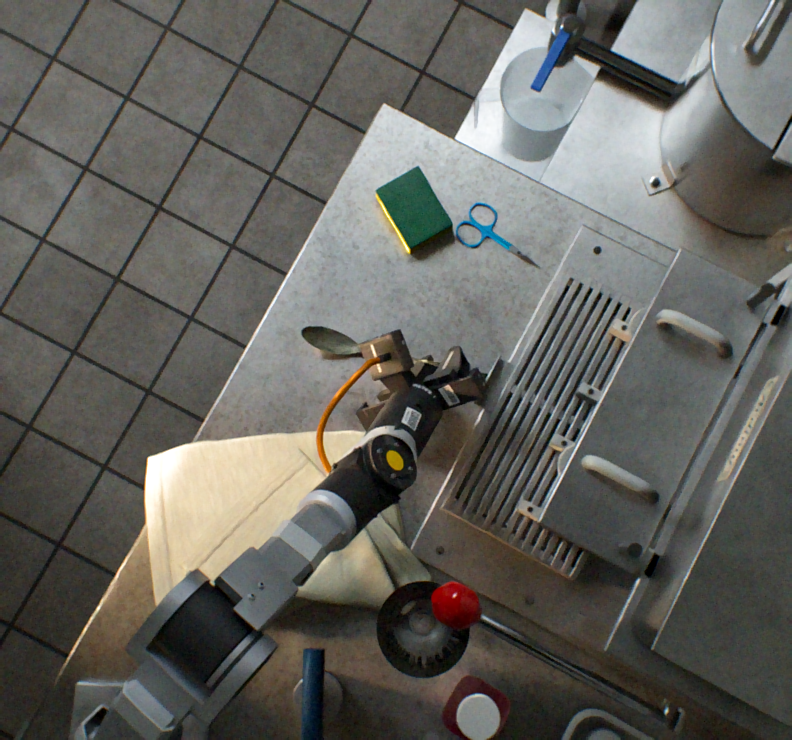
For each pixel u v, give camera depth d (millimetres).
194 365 2269
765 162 1411
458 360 1279
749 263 1657
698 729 1295
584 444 1024
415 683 1303
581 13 2364
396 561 1309
